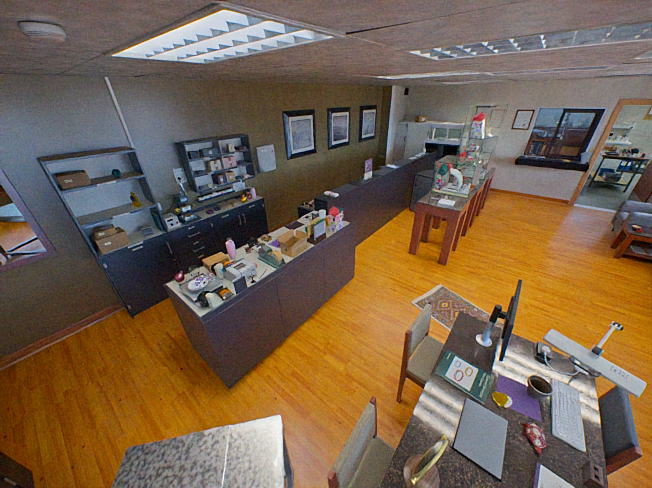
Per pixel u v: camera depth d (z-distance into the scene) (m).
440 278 3.513
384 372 2.333
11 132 2.078
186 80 2.947
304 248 2.548
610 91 4.684
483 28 1.013
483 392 1.428
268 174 4.298
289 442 1.871
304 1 0.695
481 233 4.622
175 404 2.124
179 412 2.068
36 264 2.427
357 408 2.067
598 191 6.438
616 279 3.405
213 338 1.852
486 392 1.428
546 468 1.138
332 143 5.335
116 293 2.944
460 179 3.815
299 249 2.483
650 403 2.040
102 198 2.652
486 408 1.354
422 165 5.688
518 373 1.532
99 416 2.051
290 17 0.837
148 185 2.689
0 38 0.960
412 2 0.717
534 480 1.099
